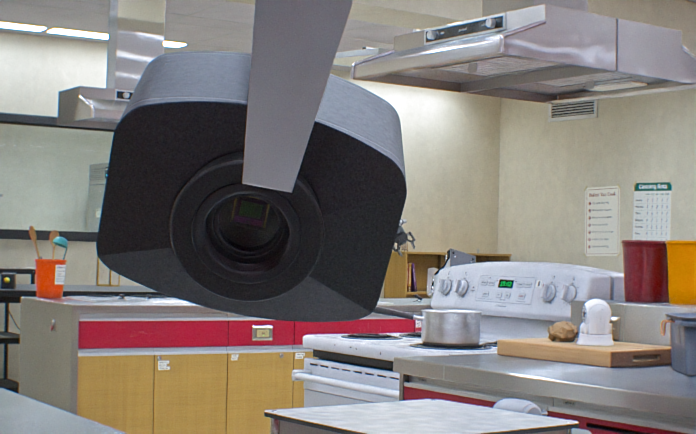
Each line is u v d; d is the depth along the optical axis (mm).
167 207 355
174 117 351
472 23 3868
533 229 11392
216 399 5970
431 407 2538
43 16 8482
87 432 1786
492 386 2937
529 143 11479
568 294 3725
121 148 351
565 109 11077
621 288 3771
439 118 11416
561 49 3632
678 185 9956
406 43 4163
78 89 5826
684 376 2883
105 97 5880
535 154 11405
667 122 10076
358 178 357
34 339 5944
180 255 359
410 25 6573
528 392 2831
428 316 3589
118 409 5680
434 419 2354
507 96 4509
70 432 1779
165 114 351
